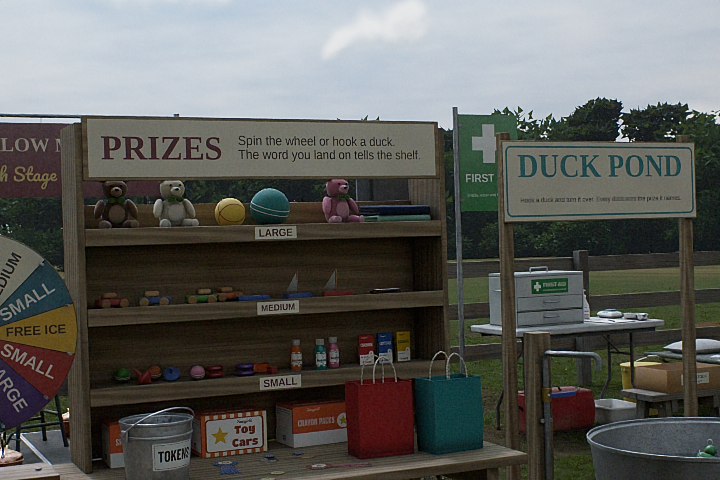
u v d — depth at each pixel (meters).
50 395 3.004
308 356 3.558
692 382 4.458
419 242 3.668
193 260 3.402
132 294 3.323
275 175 3.298
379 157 3.442
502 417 8.428
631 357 7.951
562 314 7.727
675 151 4.413
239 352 3.461
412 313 3.716
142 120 3.133
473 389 3.241
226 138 3.236
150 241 3.140
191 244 3.400
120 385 3.211
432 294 3.517
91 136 3.073
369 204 3.653
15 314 2.967
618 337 10.332
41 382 2.994
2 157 7.433
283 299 3.306
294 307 3.320
